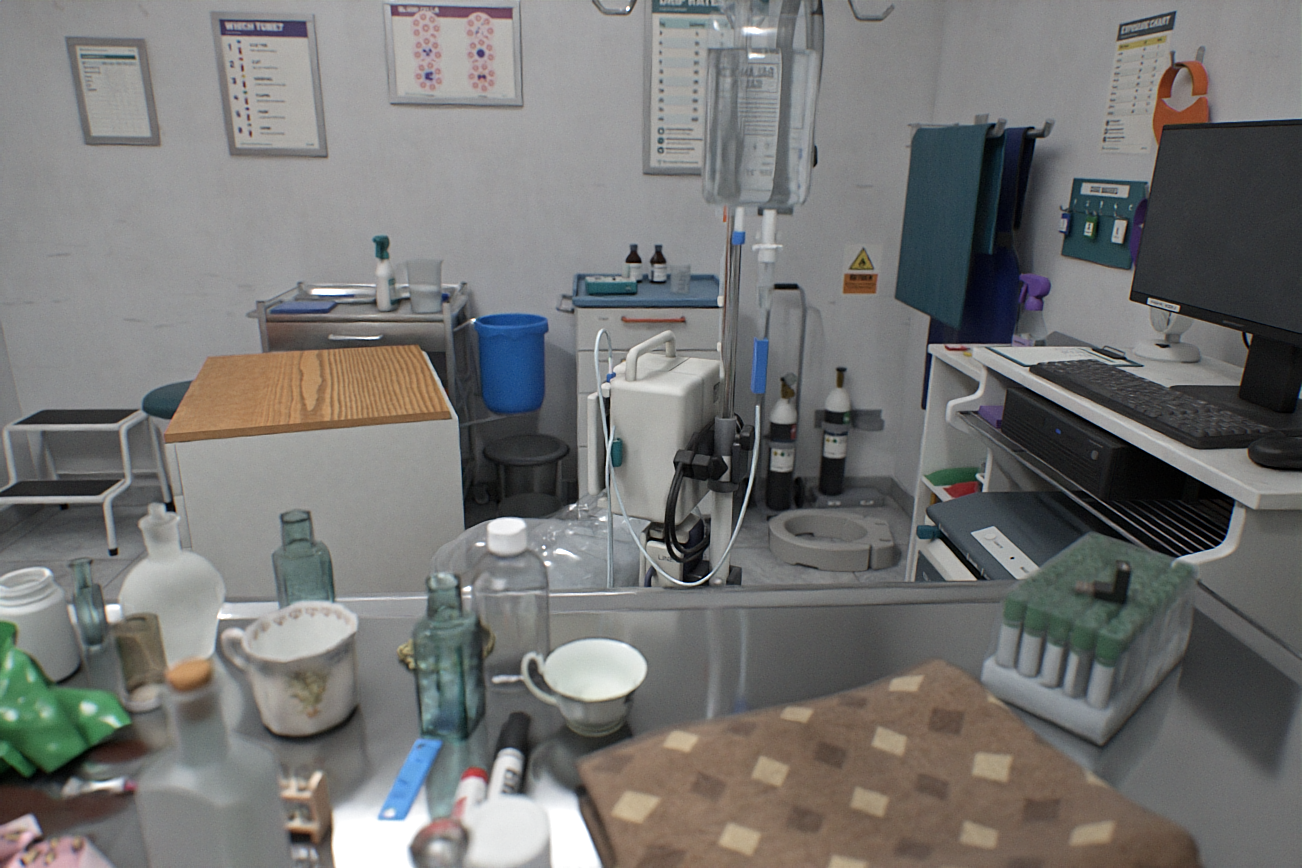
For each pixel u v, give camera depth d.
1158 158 1.492
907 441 3.441
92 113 2.950
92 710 0.607
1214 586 1.095
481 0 2.920
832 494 3.482
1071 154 2.260
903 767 0.566
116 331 3.194
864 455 3.567
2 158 2.981
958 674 0.635
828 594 0.820
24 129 2.957
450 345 2.817
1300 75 1.534
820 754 0.575
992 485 1.837
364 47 2.950
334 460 1.975
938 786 0.549
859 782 0.552
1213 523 1.614
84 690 0.618
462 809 0.530
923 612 0.802
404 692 0.674
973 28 2.824
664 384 0.967
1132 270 2.011
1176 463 1.165
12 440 3.210
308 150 3.032
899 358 3.443
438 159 3.082
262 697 0.617
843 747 0.582
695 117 3.092
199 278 3.155
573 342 3.329
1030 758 0.559
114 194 3.043
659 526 1.046
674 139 3.111
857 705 0.620
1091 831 0.477
